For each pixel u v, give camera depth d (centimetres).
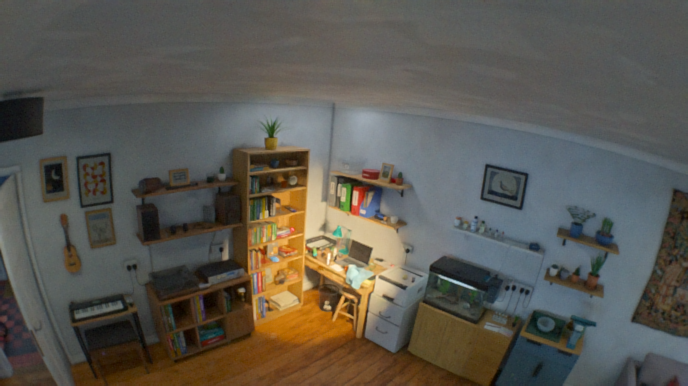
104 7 24.0
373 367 300.3
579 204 222.6
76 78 77.5
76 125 195.9
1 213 114.8
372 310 333.3
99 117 210.8
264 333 341.8
